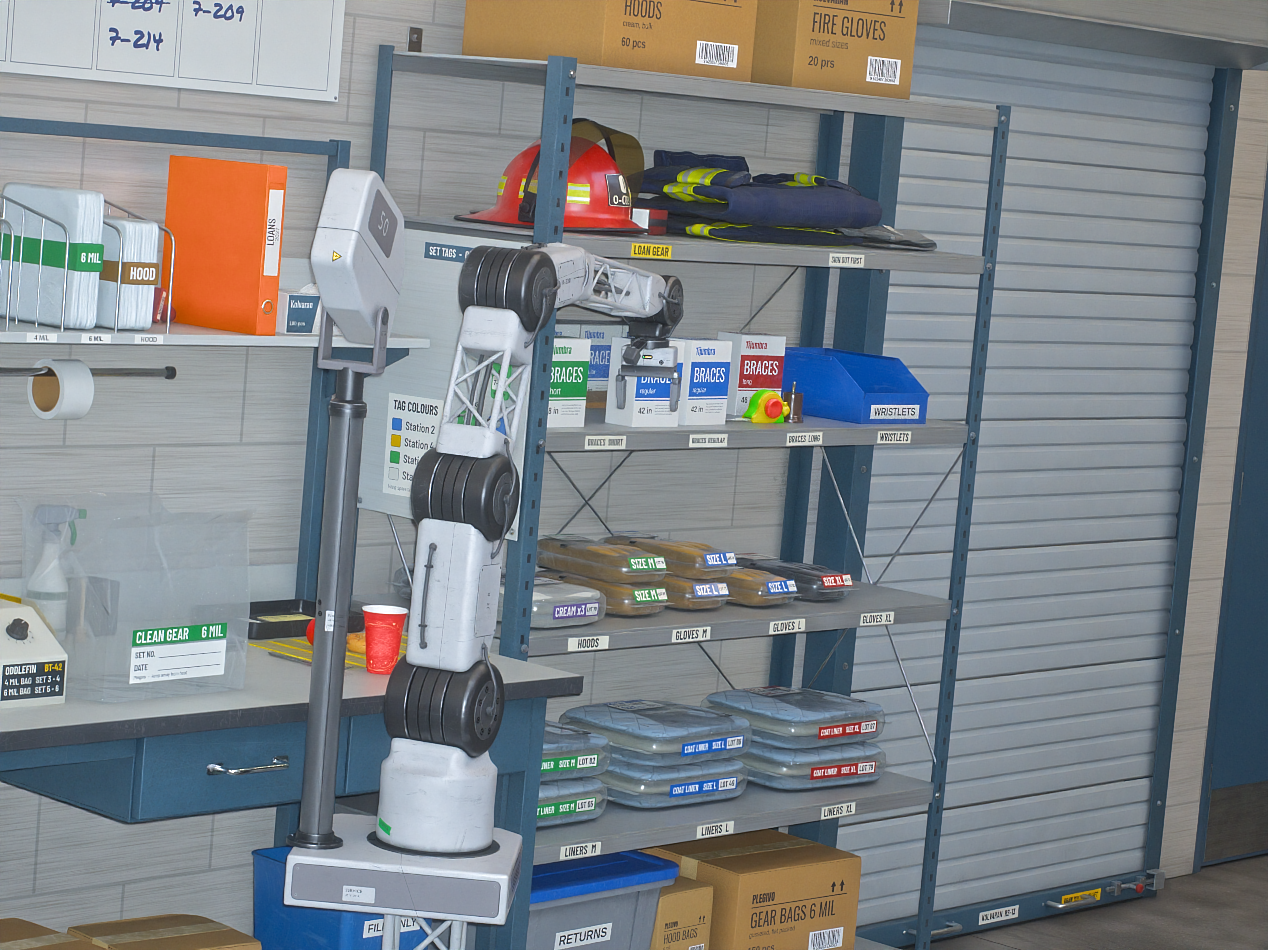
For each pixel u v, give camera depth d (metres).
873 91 6.496
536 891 5.976
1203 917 8.065
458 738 4.978
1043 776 7.854
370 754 5.269
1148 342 7.990
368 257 4.849
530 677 5.502
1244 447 8.481
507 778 5.813
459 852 5.002
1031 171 7.544
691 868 6.623
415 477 4.996
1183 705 8.415
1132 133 7.848
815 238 6.382
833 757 6.646
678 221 6.303
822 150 6.991
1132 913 8.042
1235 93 8.037
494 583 5.038
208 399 5.821
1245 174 8.292
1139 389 7.989
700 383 6.168
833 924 6.750
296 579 6.003
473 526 4.975
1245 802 8.753
